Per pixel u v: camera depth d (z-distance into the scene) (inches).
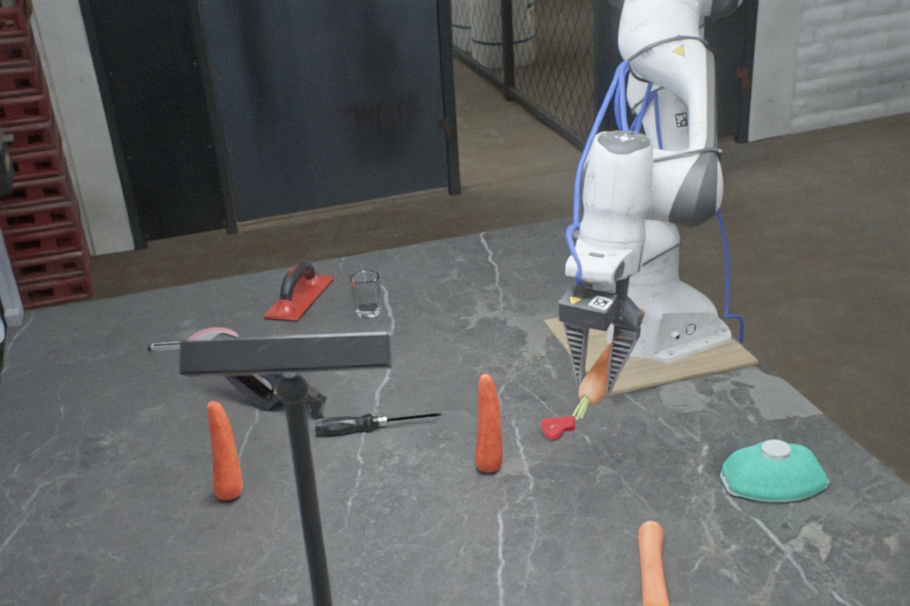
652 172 56.89
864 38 213.25
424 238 183.79
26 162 159.80
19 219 168.50
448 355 81.64
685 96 61.99
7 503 68.95
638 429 71.62
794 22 206.81
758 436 70.22
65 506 68.24
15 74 154.48
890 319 150.06
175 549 63.84
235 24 176.22
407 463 69.77
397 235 185.58
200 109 179.81
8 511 68.23
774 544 61.15
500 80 252.99
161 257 183.05
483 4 266.63
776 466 64.12
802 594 57.69
